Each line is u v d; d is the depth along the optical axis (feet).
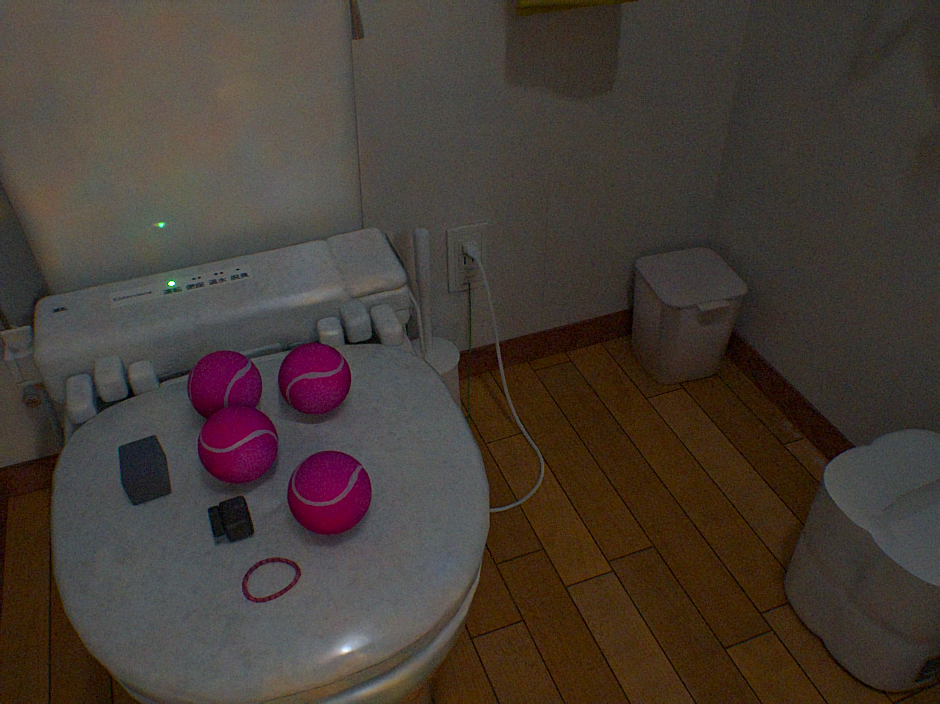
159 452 2.339
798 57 3.873
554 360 5.014
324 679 1.945
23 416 4.019
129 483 2.249
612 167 4.397
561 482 4.262
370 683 2.079
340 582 2.109
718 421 4.585
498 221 4.343
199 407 2.438
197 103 2.807
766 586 3.754
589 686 3.401
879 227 3.660
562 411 4.670
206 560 2.160
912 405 3.728
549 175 4.284
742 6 4.090
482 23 3.669
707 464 4.338
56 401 2.808
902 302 3.639
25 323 3.738
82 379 2.693
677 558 3.884
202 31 2.669
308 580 2.112
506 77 3.867
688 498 4.163
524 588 3.773
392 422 2.550
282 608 2.053
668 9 3.955
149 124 2.793
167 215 3.019
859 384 4.021
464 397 4.775
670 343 4.594
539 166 4.229
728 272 4.624
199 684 1.915
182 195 2.992
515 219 4.374
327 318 2.932
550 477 4.290
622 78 4.093
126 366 2.810
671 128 4.382
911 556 2.948
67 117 2.683
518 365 4.985
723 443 4.454
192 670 1.938
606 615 3.656
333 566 2.143
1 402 3.931
